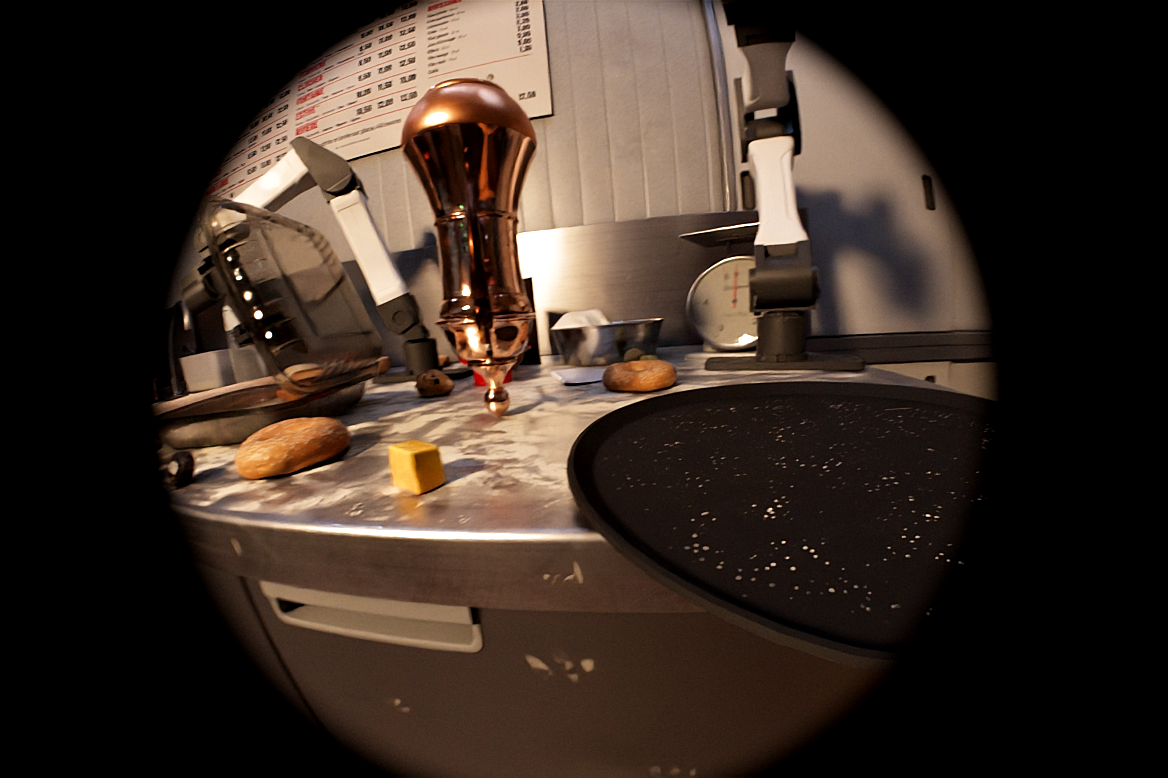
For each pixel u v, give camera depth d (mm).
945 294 796
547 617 193
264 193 543
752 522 148
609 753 214
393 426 358
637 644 190
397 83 854
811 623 94
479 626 200
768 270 437
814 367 450
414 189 923
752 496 168
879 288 821
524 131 280
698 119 806
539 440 278
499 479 216
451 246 295
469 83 259
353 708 240
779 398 333
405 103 864
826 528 136
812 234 817
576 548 156
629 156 845
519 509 179
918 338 816
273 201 555
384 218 949
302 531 176
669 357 688
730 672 188
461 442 291
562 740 216
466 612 193
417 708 227
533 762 226
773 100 464
